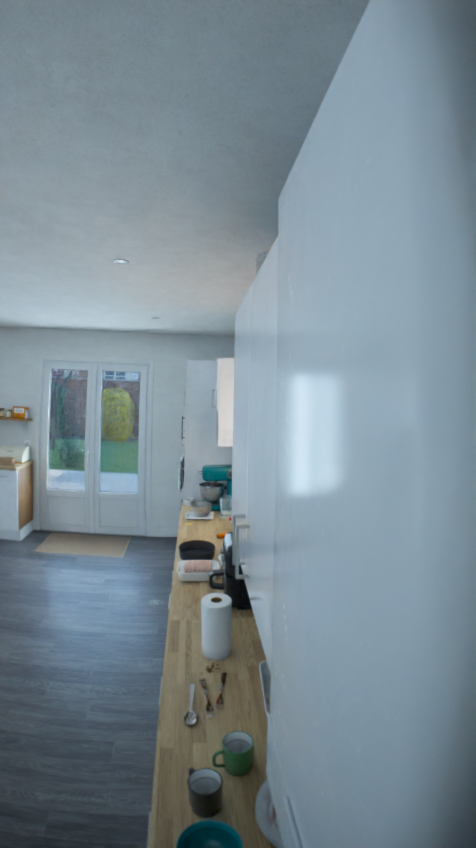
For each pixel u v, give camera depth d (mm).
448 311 198
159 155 1035
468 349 191
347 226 324
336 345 342
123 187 1212
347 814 204
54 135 910
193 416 3364
